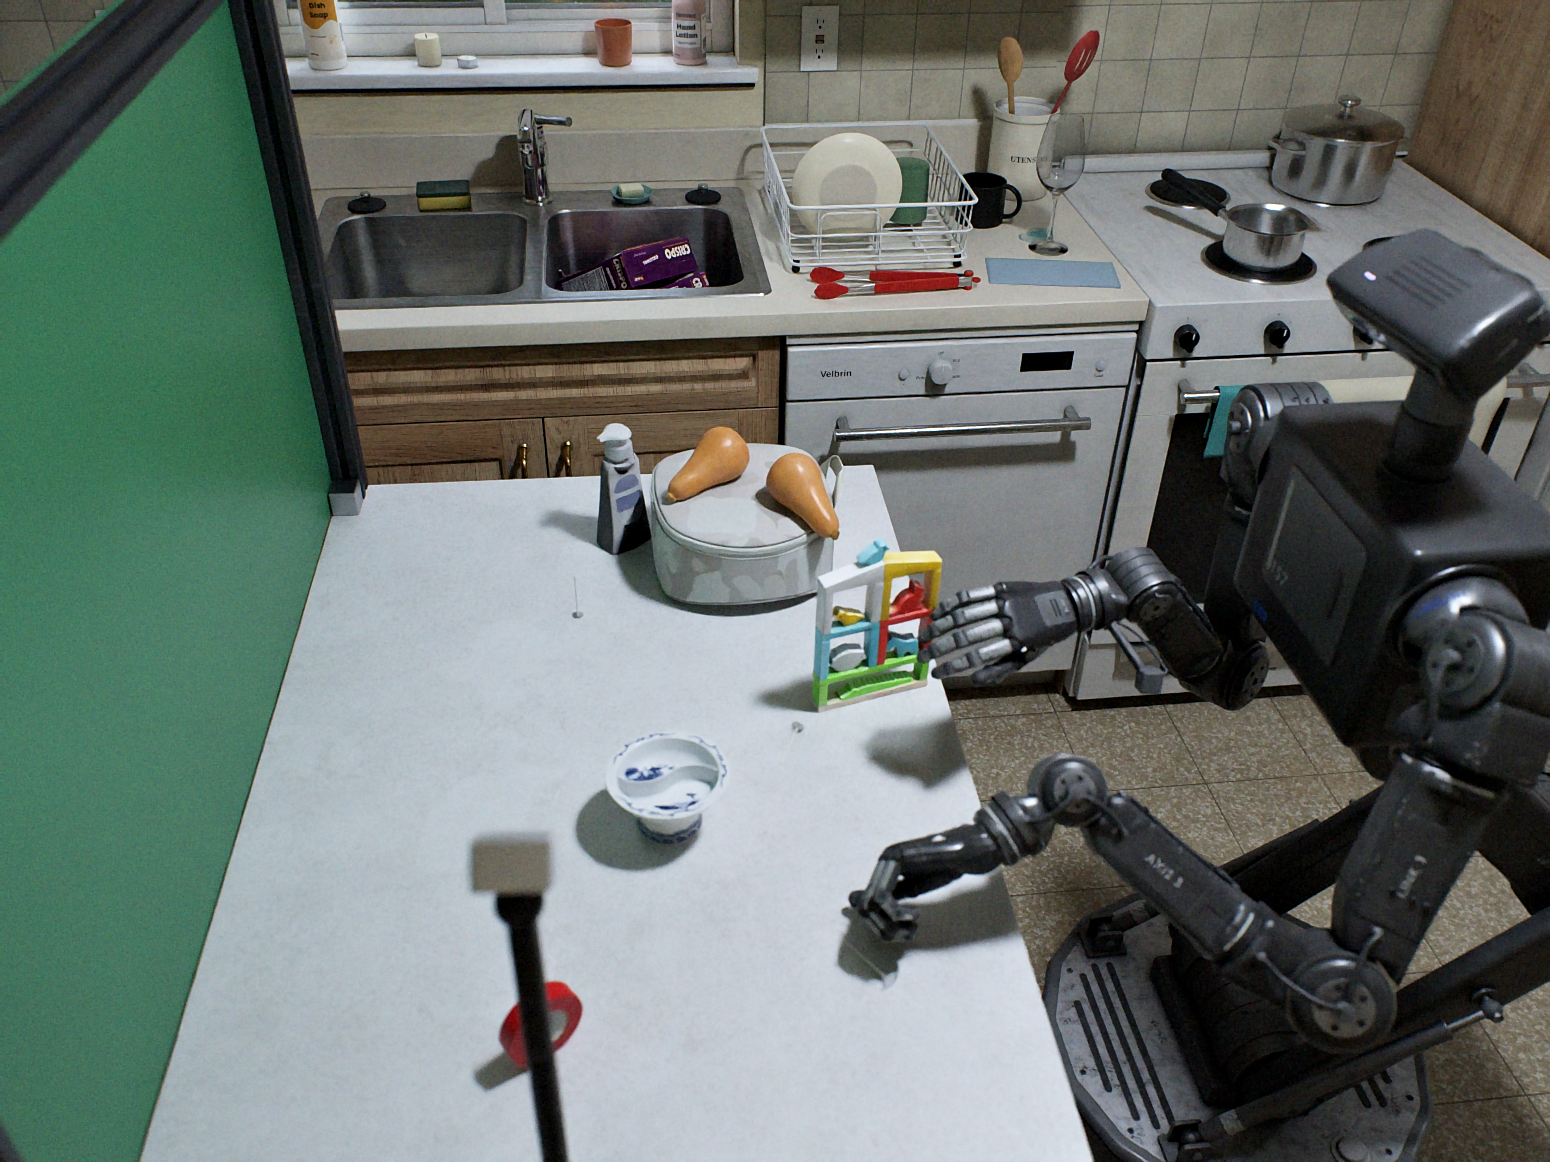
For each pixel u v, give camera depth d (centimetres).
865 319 215.4
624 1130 110.7
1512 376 227.7
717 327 212.9
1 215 83.8
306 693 153.8
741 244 234.7
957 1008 120.9
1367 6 258.4
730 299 216.7
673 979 122.8
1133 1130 171.3
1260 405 147.4
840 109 257.0
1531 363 232.9
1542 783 165.4
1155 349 222.3
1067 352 223.9
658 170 258.3
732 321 212.6
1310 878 183.7
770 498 166.3
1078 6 251.3
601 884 131.7
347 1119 111.1
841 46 250.1
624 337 211.9
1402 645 123.2
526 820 138.4
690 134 255.0
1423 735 115.5
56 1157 93.9
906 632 165.0
